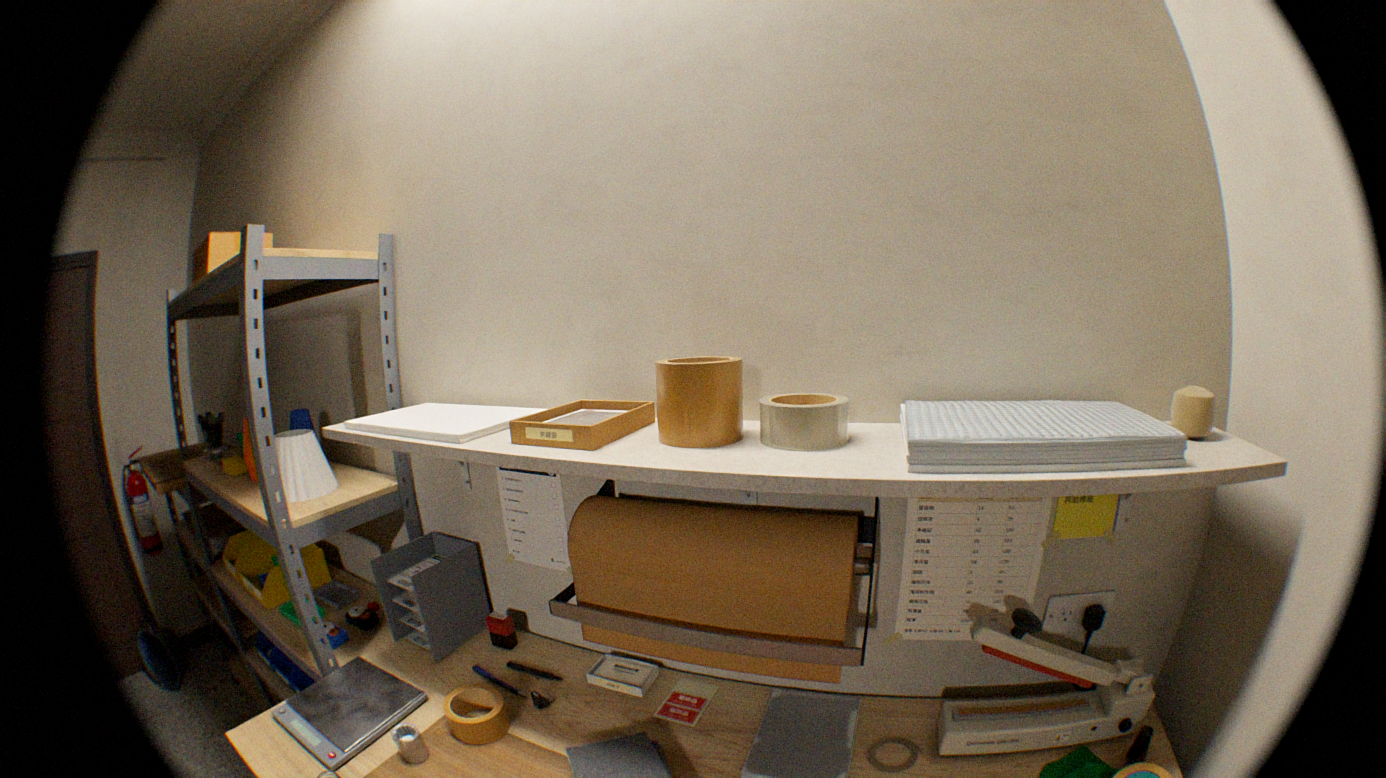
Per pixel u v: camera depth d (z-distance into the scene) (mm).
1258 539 362
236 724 1021
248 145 1208
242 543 1038
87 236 818
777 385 704
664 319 745
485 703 660
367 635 861
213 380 1444
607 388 789
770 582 551
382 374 972
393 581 804
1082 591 587
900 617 681
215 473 865
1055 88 525
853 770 540
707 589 579
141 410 1299
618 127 734
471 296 860
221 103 1271
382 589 802
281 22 1001
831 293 666
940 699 659
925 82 586
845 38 610
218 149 1359
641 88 714
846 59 615
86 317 894
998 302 597
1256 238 380
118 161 918
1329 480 222
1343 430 203
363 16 934
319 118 1011
